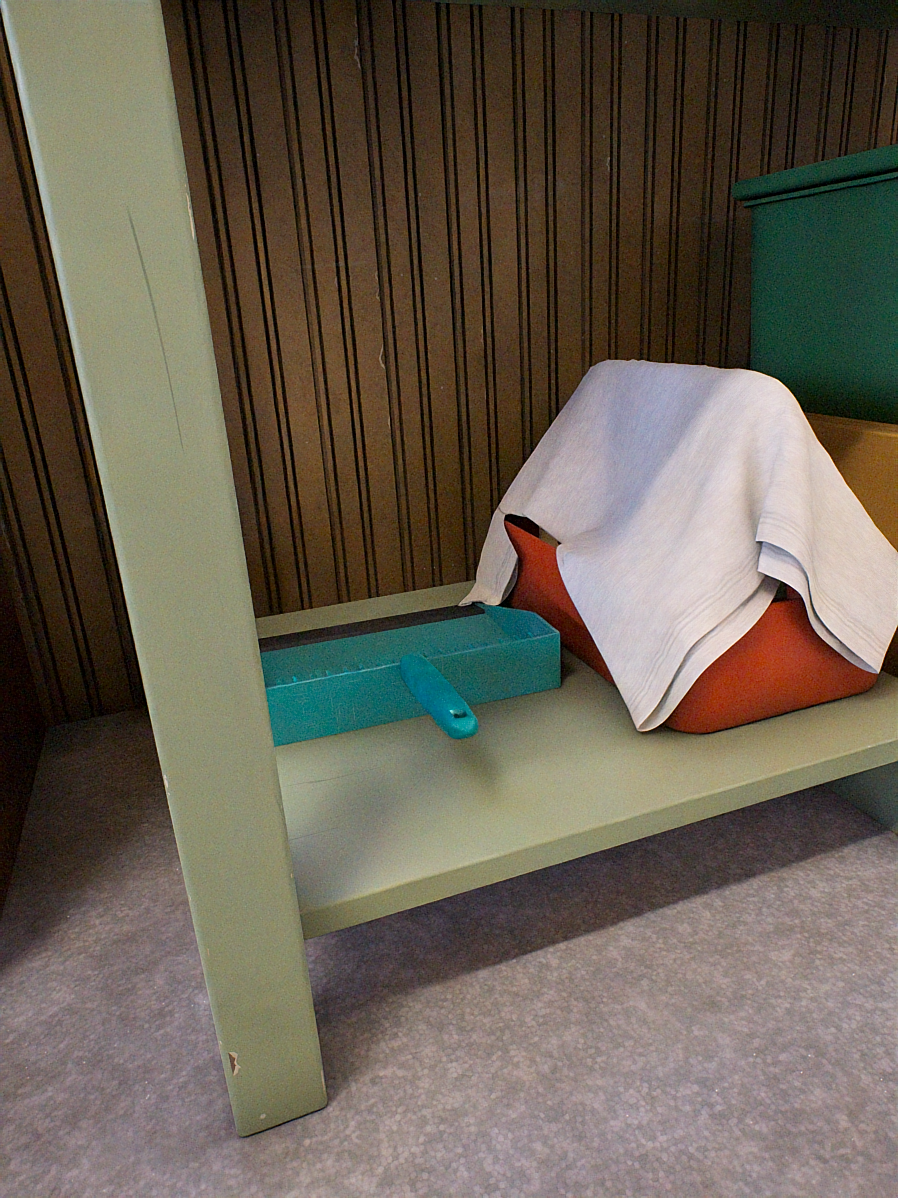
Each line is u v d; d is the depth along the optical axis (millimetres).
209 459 320
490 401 957
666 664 541
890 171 683
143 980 542
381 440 926
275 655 733
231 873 380
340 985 528
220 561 333
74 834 701
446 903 594
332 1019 503
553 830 477
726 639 524
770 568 525
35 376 786
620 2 732
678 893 590
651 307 993
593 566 630
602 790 513
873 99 1014
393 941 562
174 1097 459
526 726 595
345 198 834
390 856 463
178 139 284
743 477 539
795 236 787
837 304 756
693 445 591
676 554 554
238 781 367
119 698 911
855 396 759
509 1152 419
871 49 991
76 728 885
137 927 589
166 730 348
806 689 584
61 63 266
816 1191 392
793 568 517
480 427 962
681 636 528
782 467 524
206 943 387
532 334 950
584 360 985
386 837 480
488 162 873
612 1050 471
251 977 402
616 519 677
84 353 293
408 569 987
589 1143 421
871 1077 447
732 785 510
